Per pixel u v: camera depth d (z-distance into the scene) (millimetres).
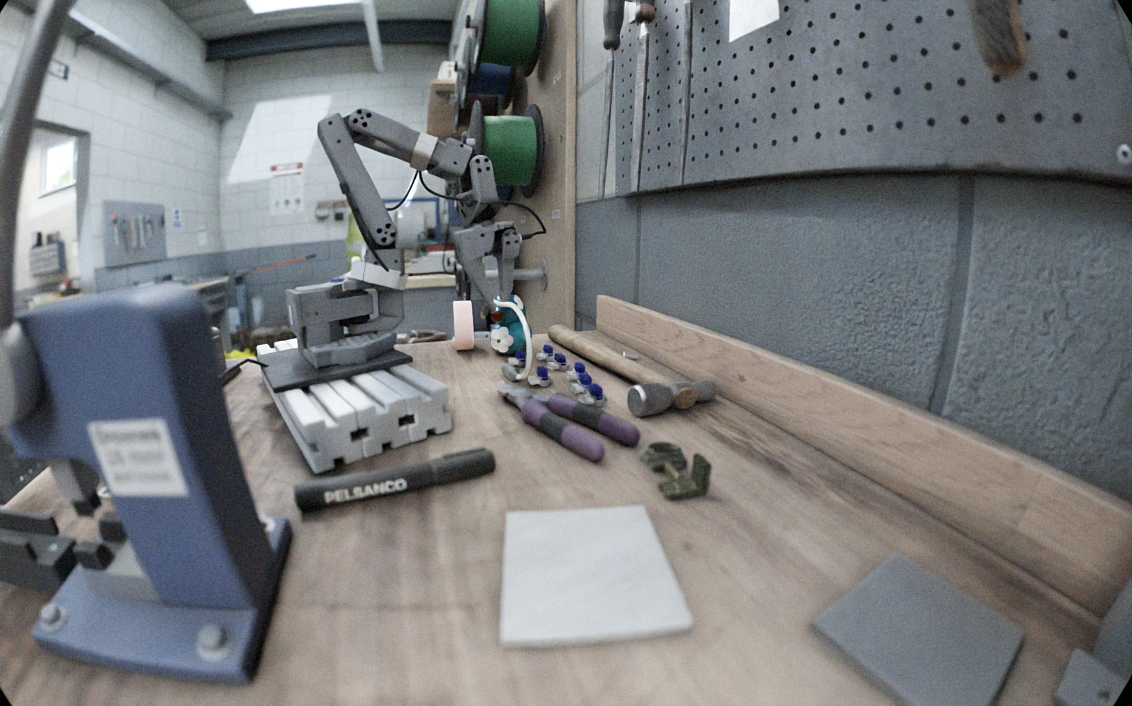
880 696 102
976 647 99
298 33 3197
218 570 124
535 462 301
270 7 2657
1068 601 96
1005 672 81
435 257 1817
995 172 158
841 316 296
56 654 69
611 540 210
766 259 371
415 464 261
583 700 124
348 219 4322
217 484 129
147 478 107
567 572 187
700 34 377
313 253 4382
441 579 185
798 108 285
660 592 172
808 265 324
